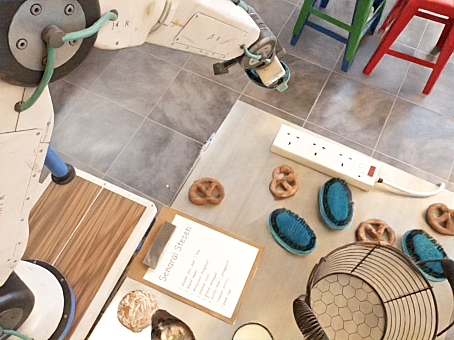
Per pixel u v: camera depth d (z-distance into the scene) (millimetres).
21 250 500
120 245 783
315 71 2012
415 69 2021
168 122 1881
